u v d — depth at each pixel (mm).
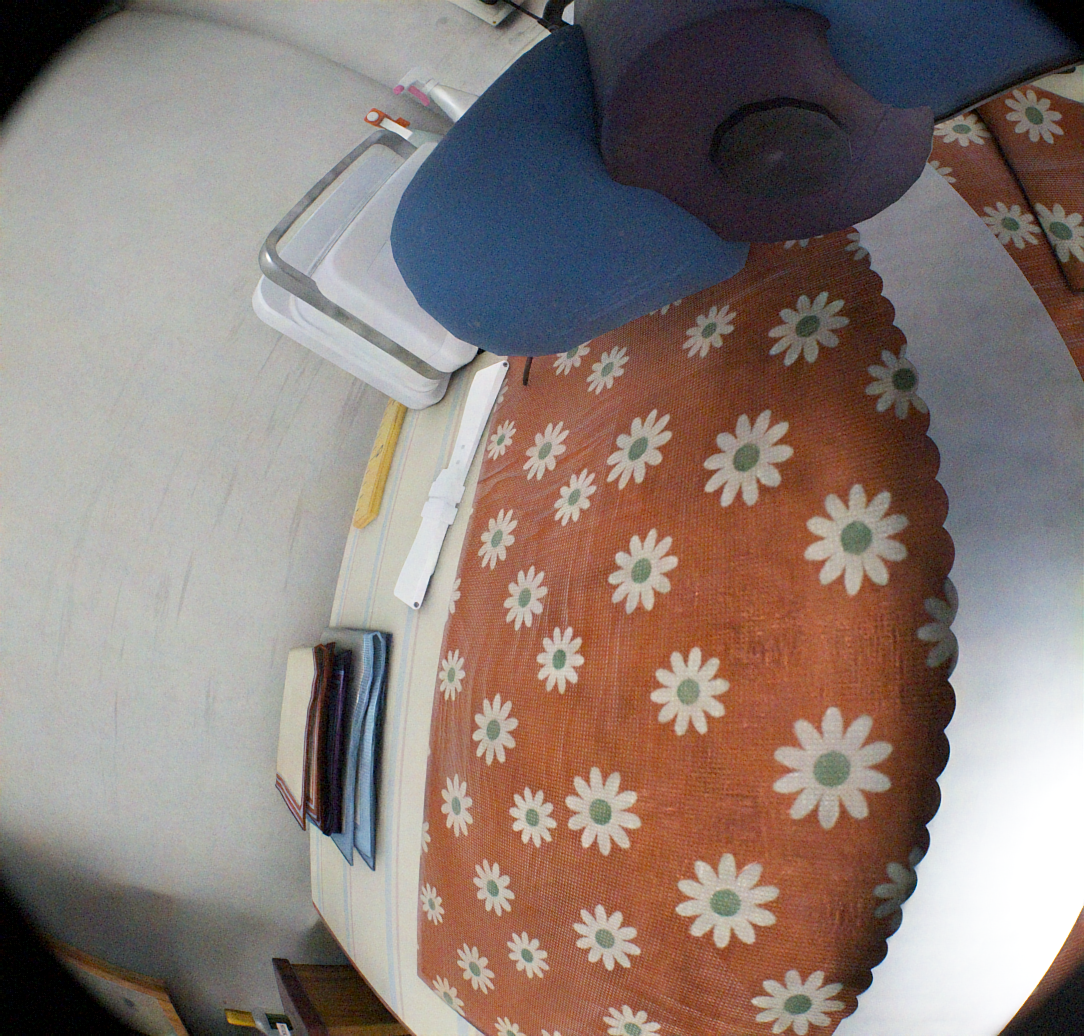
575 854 83
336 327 189
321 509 352
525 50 491
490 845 101
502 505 158
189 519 264
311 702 173
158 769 184
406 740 156
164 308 262
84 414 199
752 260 109
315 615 324
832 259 88
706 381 108
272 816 236
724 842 63
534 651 119
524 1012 64
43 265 143
